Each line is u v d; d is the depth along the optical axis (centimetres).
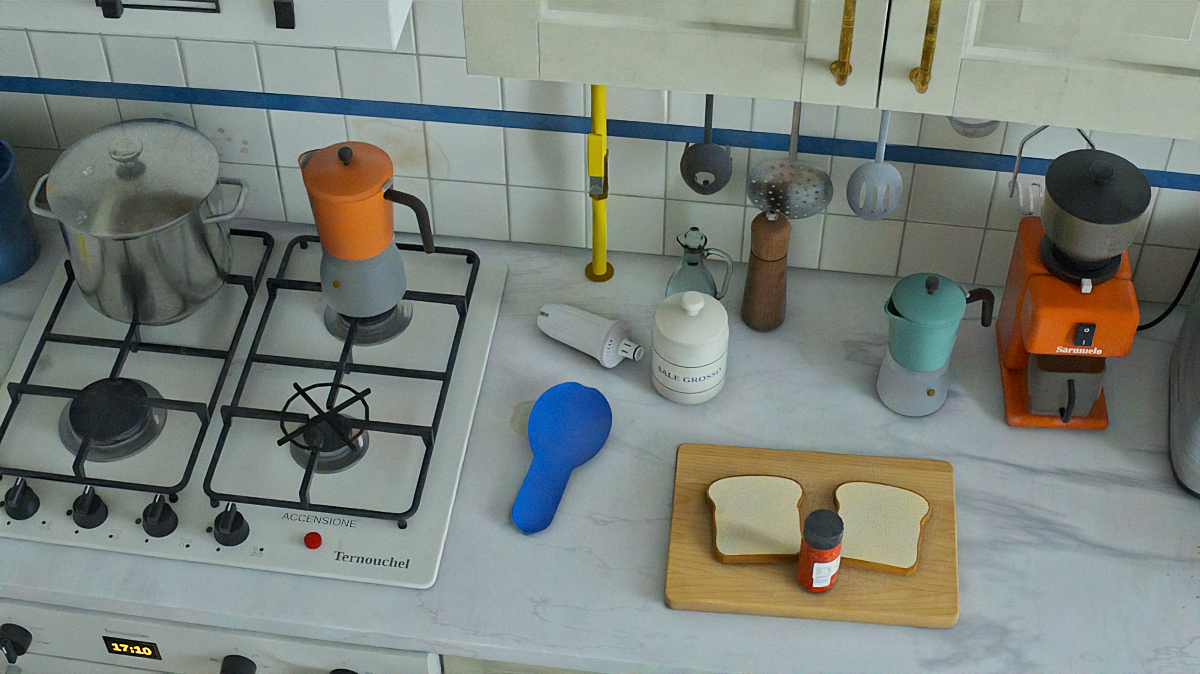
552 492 199.2
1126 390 209.4
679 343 201.0
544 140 213.9
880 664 184.0
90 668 202.7
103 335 216.4
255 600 190.4
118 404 205.3
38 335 216.5
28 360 213.7
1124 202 185.8
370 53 207.3
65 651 200.6
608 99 207.6
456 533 196.4
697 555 191.3
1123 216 184.6
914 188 211.1
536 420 205.0
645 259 225.4
